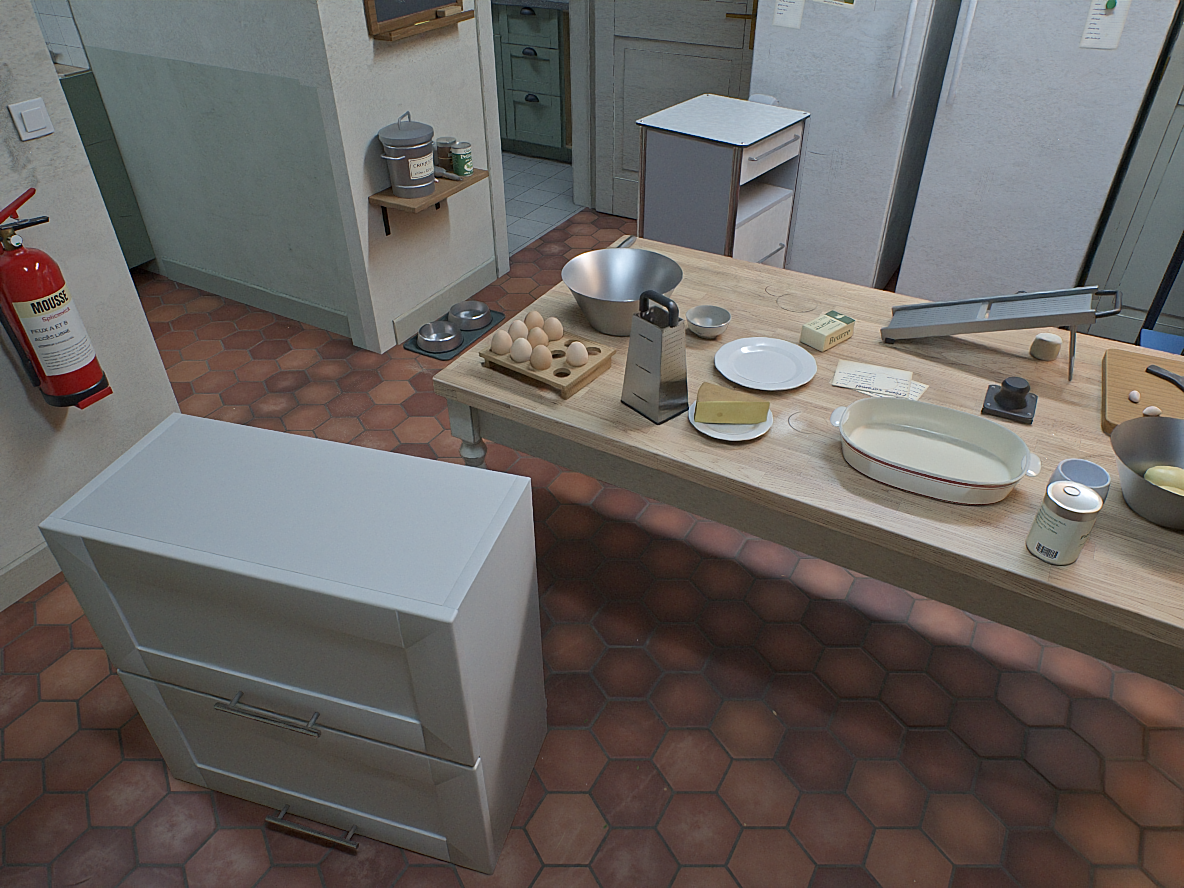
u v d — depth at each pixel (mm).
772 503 1450
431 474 1514
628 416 1620
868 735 1940
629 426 1594
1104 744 1913
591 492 2649
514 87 5018
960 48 2746
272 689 1509
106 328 2315
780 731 1951
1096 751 1899
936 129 2964
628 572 2367
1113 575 1269
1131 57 2581
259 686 1516
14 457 2200
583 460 1696
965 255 3138
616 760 1897
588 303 1795
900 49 2881
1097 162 2770
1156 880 1669
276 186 3217
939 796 1818
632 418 1615
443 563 1333
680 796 1825
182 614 1460
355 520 1417
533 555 1603
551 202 4640
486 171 3228
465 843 1641
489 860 1658
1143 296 3076
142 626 1526
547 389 1701
